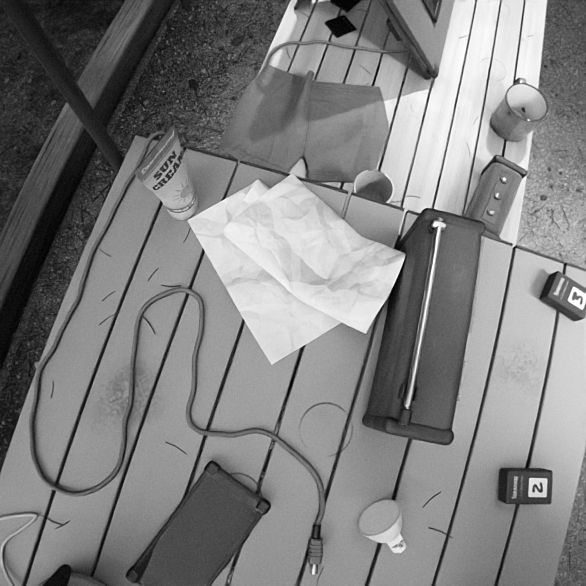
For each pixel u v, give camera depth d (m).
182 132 1.378
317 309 0.515
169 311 0.523
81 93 0.439
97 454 0.485
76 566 0.456
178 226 0.546
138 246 0.539
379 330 0.522
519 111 0.887
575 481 0.484
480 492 0.482
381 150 0.847
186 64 1.438
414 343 0.403
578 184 1.367
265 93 0.884
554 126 1.414
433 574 0.461
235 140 0.854
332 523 0.473
